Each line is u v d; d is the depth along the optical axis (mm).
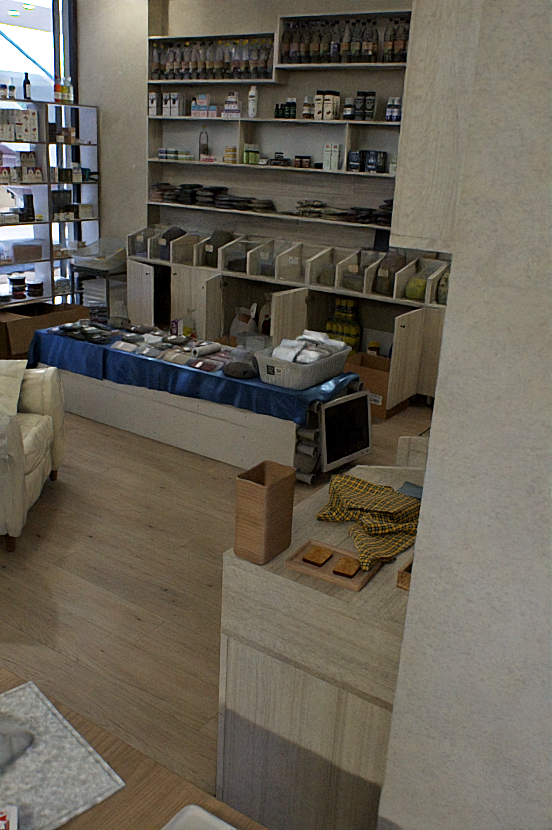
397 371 4929
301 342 4110
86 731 1022
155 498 3775
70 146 6967
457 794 1093
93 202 6915
